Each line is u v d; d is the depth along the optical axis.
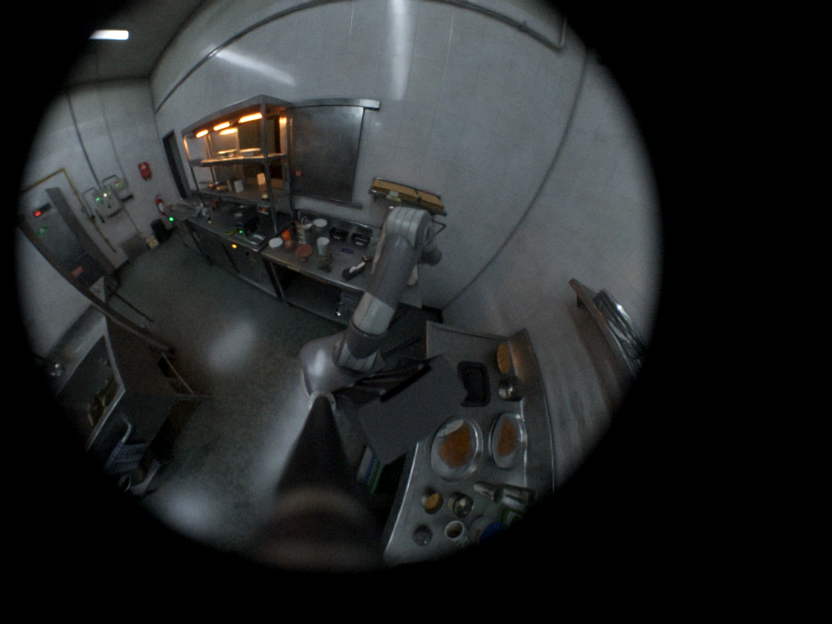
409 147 0.756
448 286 1.289
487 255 0.935
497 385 0.349
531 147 0.377
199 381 0.738
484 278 0.978
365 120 0.739
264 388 0.876
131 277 1.215
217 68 0.583
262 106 0.568
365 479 0.302
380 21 0.281
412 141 0.726
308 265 0.931
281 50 0.495
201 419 0.500
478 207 0.779
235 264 1.470
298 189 1.191
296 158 1.017
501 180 0.601
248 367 0.982
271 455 0.459
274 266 1.091
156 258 1.666
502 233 0.779
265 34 0.397
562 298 0.264
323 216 1.277
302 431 0.089
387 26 0.296
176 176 1.948
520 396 0.230
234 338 1.155
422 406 0.137
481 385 0.391
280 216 1.386
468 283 1.171
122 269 1.236
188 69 0.546
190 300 1.324
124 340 0.322
